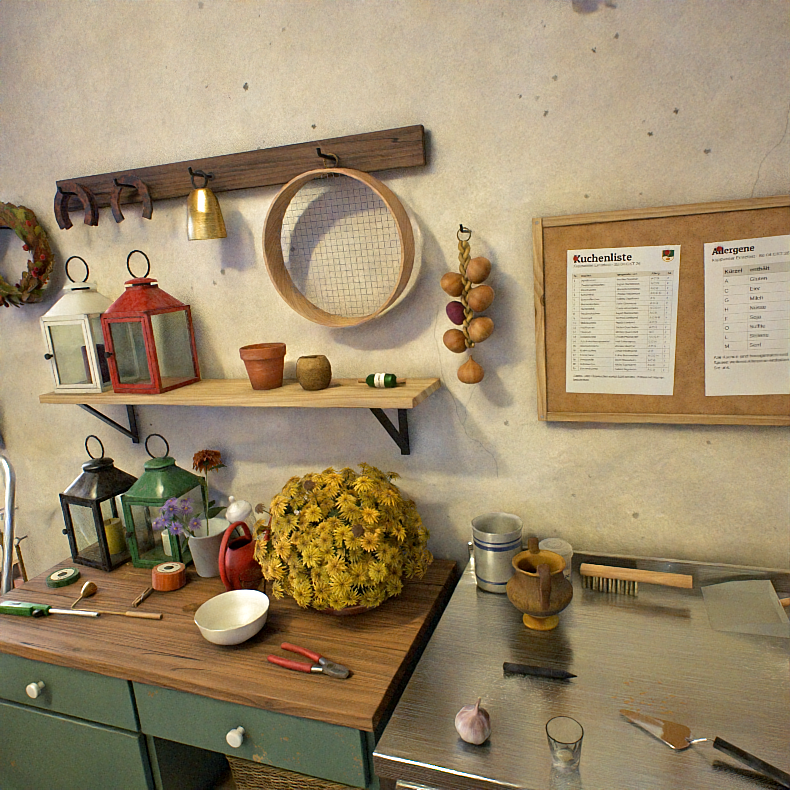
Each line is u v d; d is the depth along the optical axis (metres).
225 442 1.692
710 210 1.149
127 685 1.227
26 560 2.122
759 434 1.230
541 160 1.253
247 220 1.512
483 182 1.301
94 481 1.596
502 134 1.266
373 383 1.360
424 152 1.306
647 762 0.872
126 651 1.259
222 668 1.181
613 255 1.229
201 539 1.495
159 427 1.761
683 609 1.218
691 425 1.270
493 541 1.295
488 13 1.222
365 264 1.433
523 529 1.456
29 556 2.100
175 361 1.688
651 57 1.146
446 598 1.480
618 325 1.256
